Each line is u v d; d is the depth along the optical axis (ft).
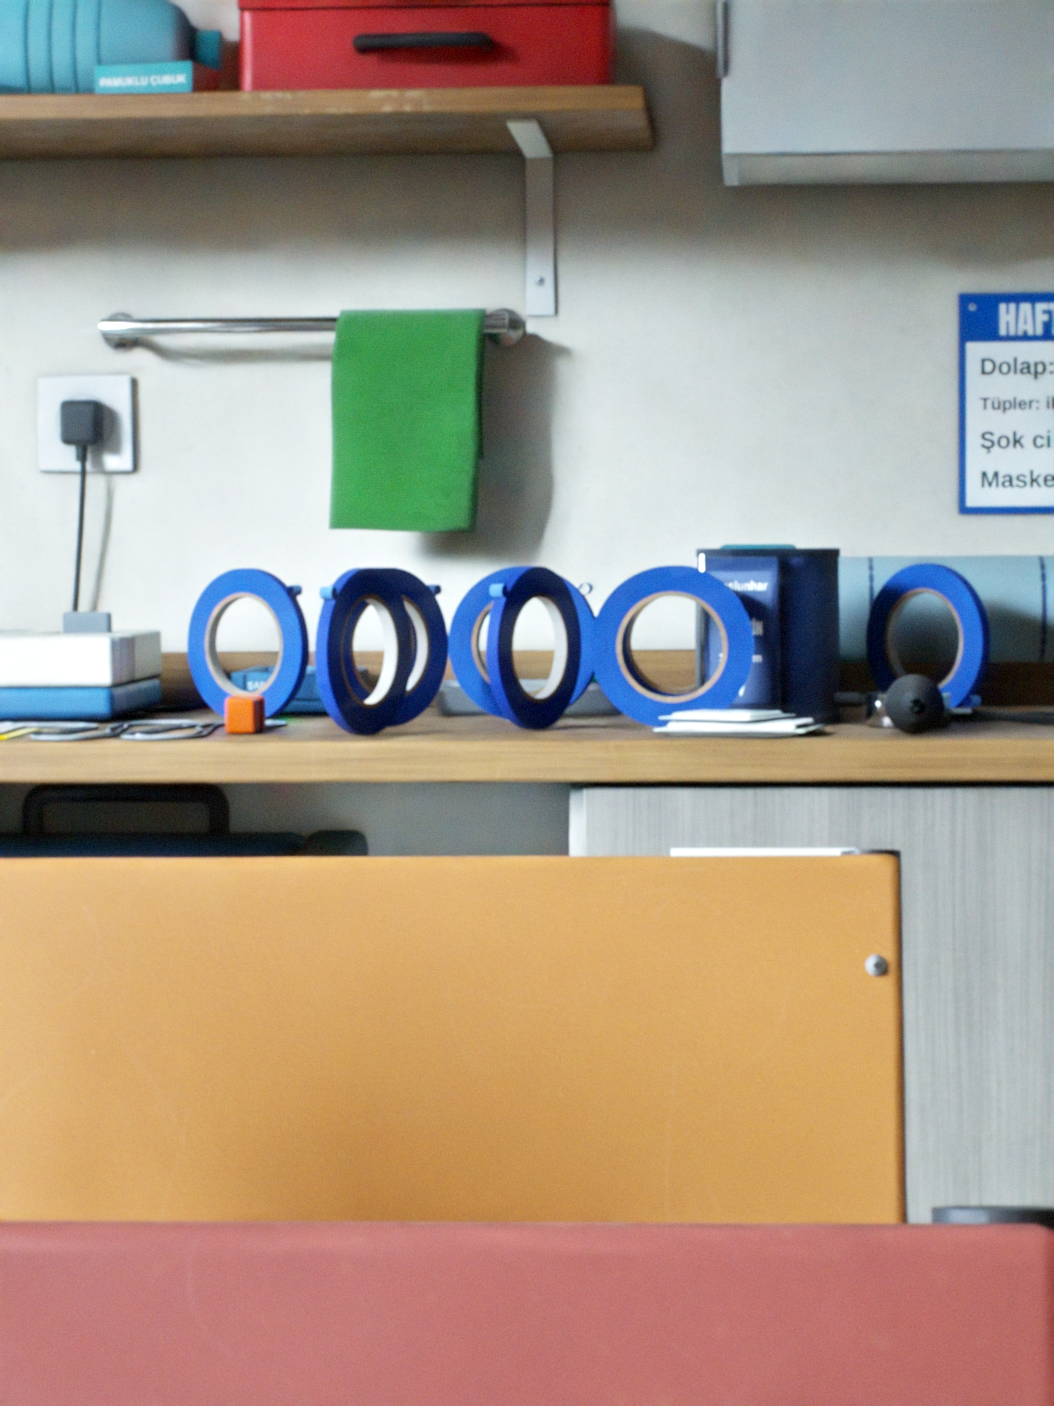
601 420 9.575
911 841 7.802
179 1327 1.750
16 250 9.667
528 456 9.593
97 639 8.688
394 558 9.631
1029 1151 7.814
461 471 9.362
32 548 9.700
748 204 9.522
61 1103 3.929
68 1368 1.751
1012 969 7.799
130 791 9.350
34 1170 3.920
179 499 9.666
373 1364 1.743
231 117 8.745
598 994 3.934
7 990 3.945
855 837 7.811
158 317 9.648
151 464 9.667
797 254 9.519
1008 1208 1.782
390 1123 3.920
